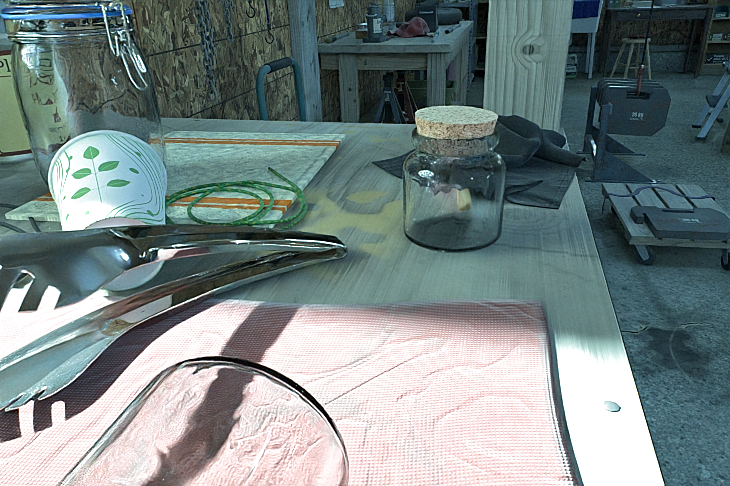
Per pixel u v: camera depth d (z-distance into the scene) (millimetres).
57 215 476
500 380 270
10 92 614
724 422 1647
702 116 4589
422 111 400
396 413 253
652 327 2086
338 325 317
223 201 496
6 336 318
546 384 267
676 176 3582
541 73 653
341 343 302
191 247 314
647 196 2848
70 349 302
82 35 450
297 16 2556
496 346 295
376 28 2881
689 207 2702
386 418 250
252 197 503
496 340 300
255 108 2294
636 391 265
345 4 3400
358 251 408
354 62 2891
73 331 314
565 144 645
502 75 663
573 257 390
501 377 272
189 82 1816
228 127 768
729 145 3954
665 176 3588
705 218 2490
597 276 364
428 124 377
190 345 305
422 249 408
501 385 267
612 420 248
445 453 231
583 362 285
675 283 2372
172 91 1729
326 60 2959
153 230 316
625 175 3503
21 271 238
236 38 2102
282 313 330
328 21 3114
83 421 255
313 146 652
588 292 347
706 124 4257
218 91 1998
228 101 2072
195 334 313
